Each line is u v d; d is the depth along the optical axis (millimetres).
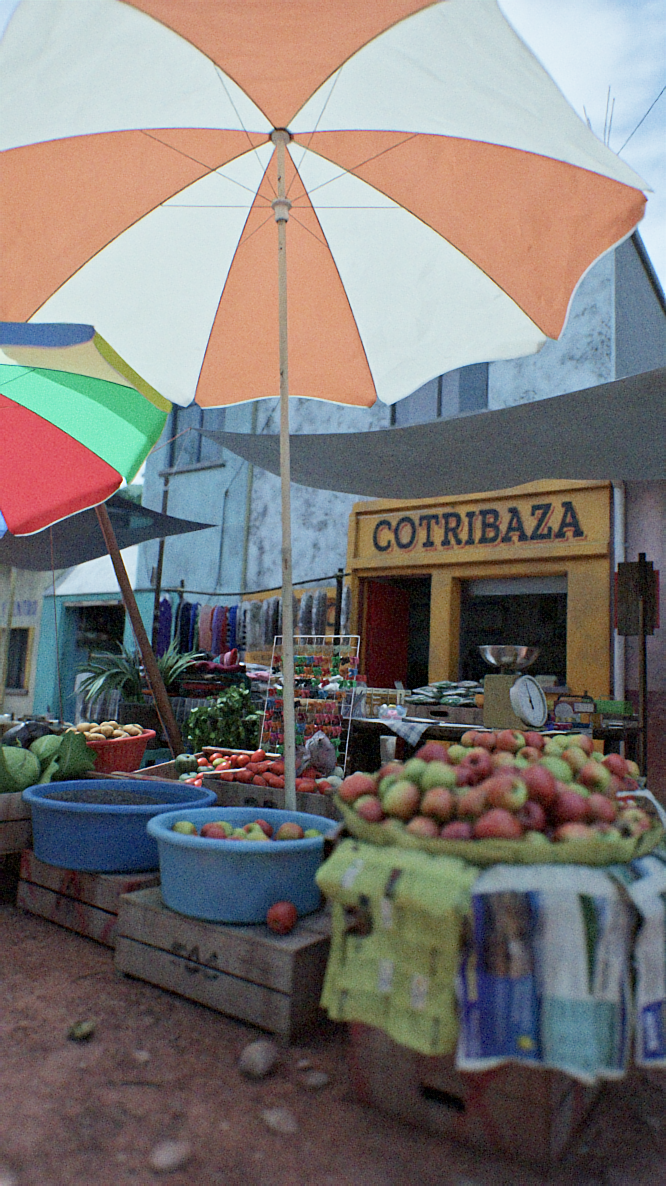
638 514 6191
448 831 1383
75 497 3709
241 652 8499
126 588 3999
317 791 2850
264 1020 1760
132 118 2405
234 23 1924
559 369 6805
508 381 7075
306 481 5411
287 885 1922
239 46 2109
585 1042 1170
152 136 2551
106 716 6334
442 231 2973
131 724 3641
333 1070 1624
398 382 3664
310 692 3521
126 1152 1298
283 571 2504
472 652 9715
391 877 1365
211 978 1871
